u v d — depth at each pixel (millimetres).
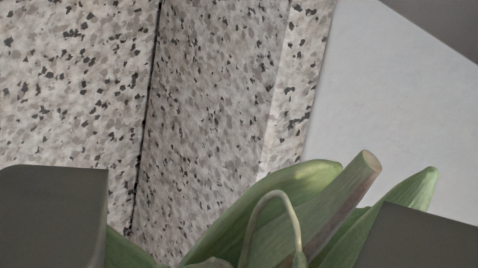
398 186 169
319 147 414
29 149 435
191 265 150
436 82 363
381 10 375
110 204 477
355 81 392
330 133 408
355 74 391
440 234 142
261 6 390
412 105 374
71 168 147
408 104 375
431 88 366
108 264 168
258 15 392
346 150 403
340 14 390
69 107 437
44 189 140
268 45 391
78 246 128
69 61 425
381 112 386
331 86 402
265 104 400
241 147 416
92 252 127
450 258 136
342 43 393
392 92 379
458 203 368
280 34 385
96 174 146
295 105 402
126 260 171
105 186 143
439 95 364
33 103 425
